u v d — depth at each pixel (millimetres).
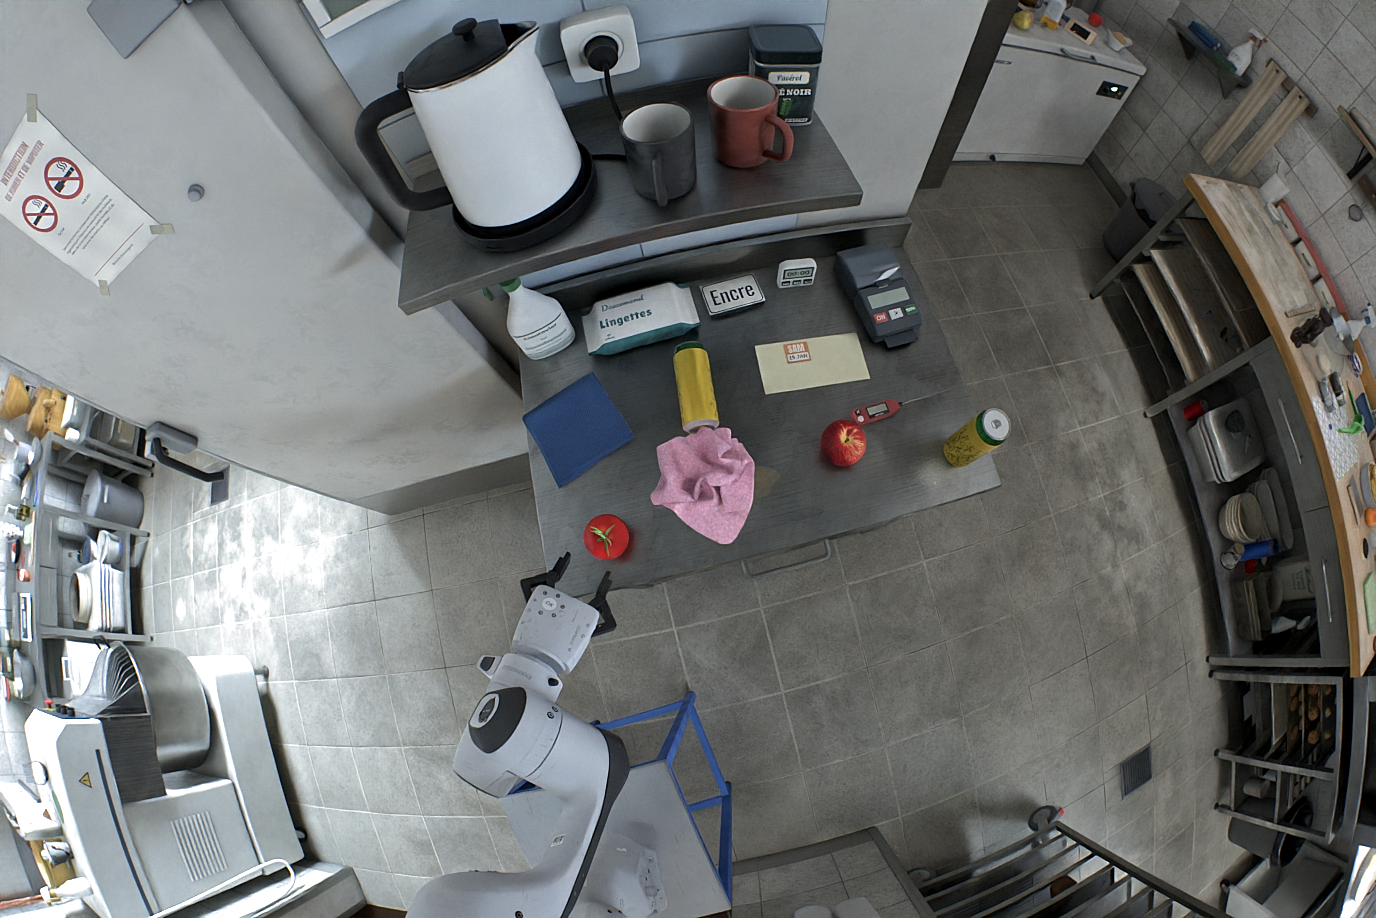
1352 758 548
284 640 1598
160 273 383
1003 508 1705
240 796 1073
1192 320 1428
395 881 1317
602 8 408
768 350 919
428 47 317
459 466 1445
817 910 875
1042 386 1835
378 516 1746
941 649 1579
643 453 873
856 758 1488
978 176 2163
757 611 1637
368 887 1292
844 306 945
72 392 410
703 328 936
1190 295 1462
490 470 1547
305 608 1640
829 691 1557
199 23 162
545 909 308
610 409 890
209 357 586
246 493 1785
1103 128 1869
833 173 521
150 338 463
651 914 735
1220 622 1512
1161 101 1493
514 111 362
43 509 903
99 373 433
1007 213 2093
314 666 1573
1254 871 962
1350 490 754
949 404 886
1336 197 756
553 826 799
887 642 1595
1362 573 690
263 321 587
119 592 1396
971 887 1129
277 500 1772
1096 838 1305
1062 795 1384
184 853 665
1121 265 1681
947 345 919
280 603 1643
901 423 878
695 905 748
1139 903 674
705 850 802
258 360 662
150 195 279
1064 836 1149
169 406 629
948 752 1475
